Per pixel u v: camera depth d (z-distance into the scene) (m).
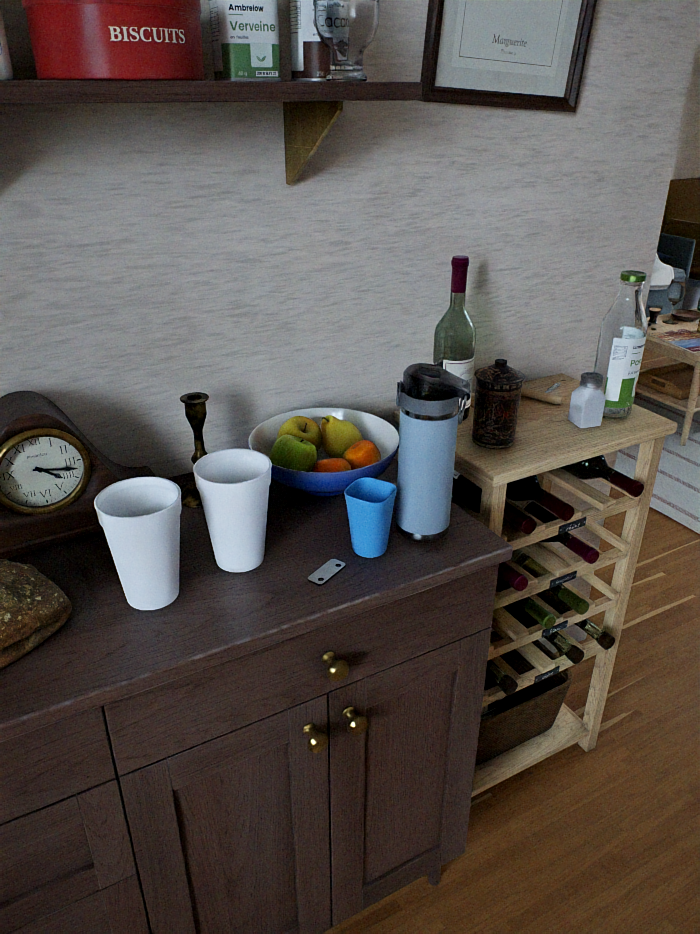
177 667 0.845
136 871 0.998
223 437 1.282
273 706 0.968
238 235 1.146
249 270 1.179
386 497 1.032
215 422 1.262
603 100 1.385
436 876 1.461
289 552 1.045
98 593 0.960
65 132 0.974
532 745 1.709
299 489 1.120
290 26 0.991
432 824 1.306
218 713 0.924
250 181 1.121
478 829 1.593
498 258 1.417
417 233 1.305
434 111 1.224
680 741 1.807
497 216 1.375
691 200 5.416
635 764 1.746
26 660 0.848
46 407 1.000
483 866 1.517
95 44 0.783
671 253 4.661
